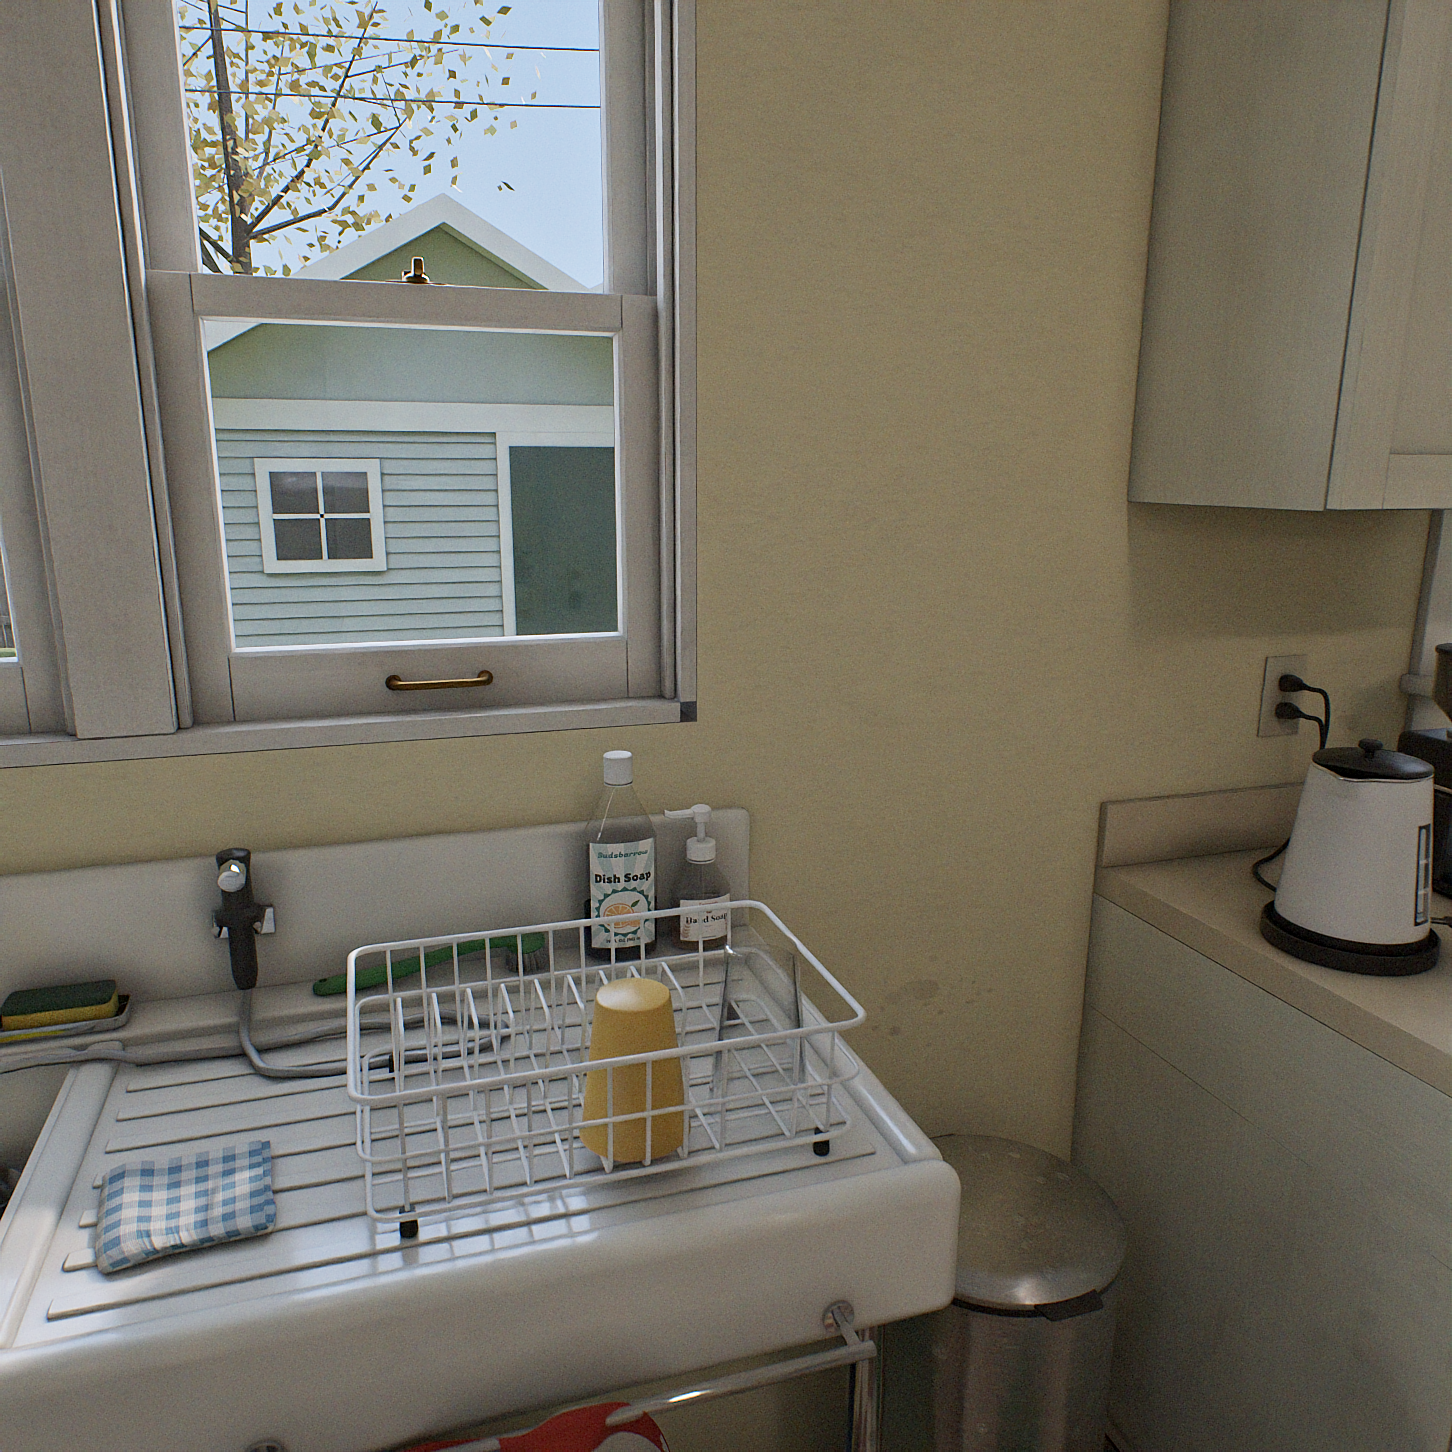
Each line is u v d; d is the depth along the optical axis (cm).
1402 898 120.2
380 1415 76.6
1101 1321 125.7
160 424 110.8
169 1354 71.2
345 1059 107.3
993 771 145.8
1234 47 120.8
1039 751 147.3
